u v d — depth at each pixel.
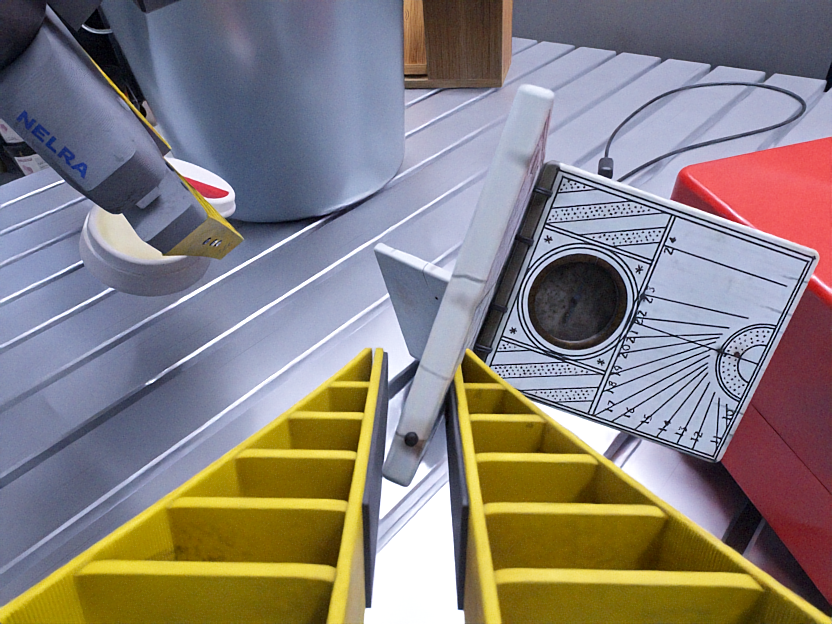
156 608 0.069
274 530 0.079
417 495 0.289
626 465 0.282
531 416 0.100
